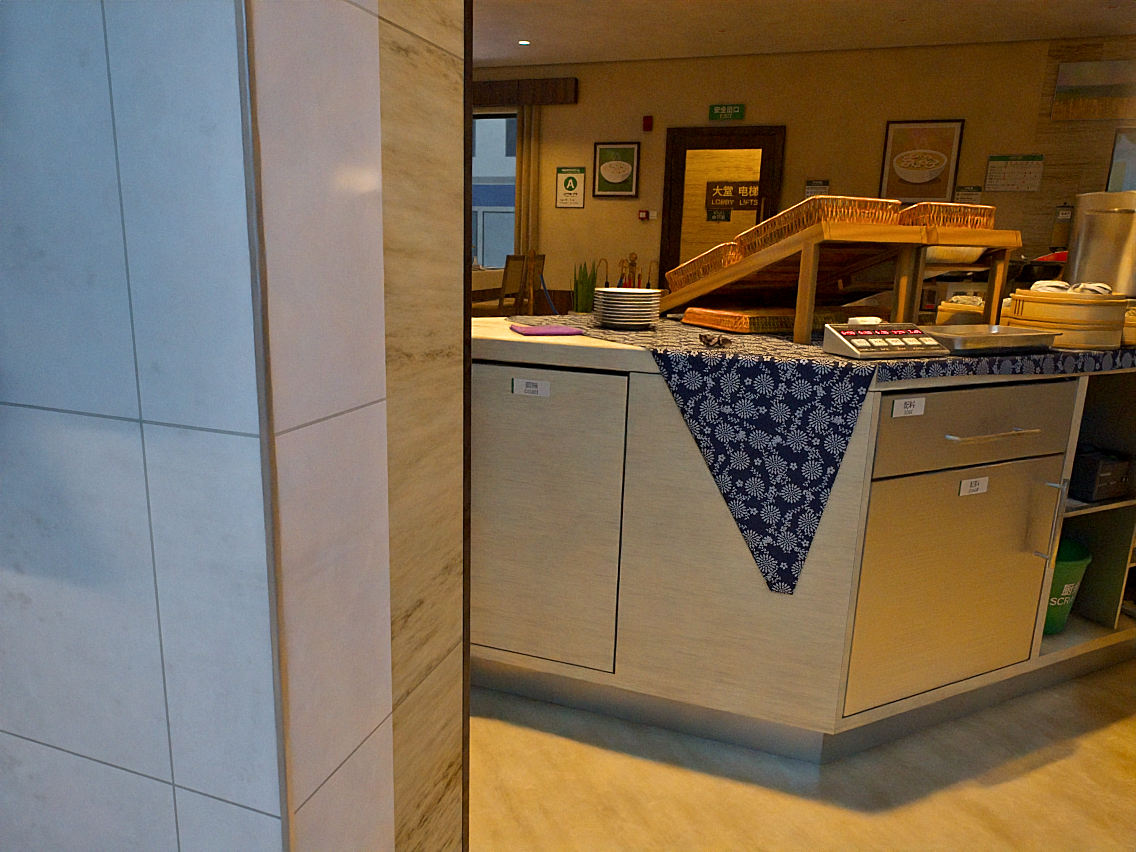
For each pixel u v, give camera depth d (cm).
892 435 143.3
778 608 152.5
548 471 163.2
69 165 53.5
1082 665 197.1
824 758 160.5
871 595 150.1
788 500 147.2
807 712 154.8
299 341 54.7
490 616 175.1
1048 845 140.3
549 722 171.5
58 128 53.2
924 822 144.9
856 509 143.9
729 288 200.6
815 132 742.3
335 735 64.1
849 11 605.8
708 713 166.3
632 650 164.9
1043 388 159.9
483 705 177.1
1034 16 606.1
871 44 699.9
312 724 60.9
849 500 144.0
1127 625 197.2
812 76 733.8
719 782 154.0
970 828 143.8
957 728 174.0
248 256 50.1
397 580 71.3
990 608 168.0
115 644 61.5
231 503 54.7
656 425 153.4
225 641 57.5
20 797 69.6
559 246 848.2
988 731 173.2
